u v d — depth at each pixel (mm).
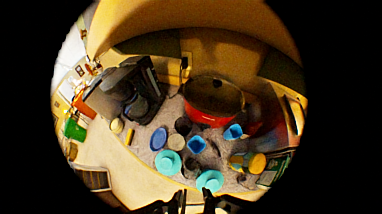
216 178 155
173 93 564
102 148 943
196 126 384
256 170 78
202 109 245
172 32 257
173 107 482
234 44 236
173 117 436
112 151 946
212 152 282
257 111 265
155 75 359
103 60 905
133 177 667
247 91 374
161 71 592
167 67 533
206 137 337
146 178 689
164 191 546
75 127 730
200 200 387
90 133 1157
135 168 791
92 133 1168
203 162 258
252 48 197
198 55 371
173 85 624
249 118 326
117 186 440
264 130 173
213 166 235
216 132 344
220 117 230
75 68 1146
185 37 315
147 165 263
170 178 220
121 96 253
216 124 284
